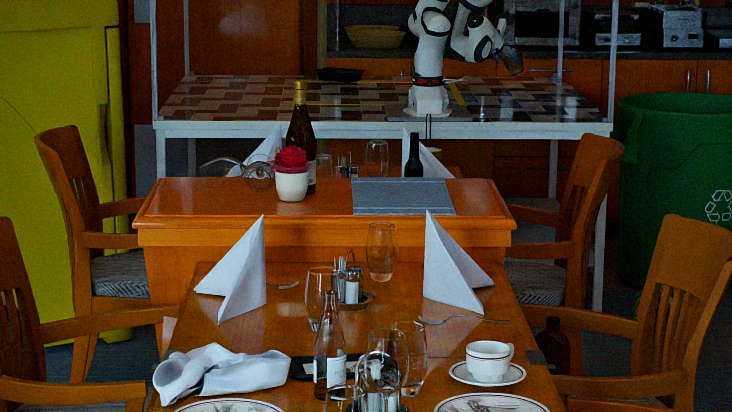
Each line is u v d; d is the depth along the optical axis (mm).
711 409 4882
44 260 5334
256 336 3143
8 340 3484
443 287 3395
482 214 3775
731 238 3380
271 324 3228
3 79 5115
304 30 7606
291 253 3765
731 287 6209
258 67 7711
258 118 5658
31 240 5296
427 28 5596
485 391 2821
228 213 3760
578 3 7082
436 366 2962
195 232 3737
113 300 4543
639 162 6143
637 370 3640
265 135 5621
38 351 3547
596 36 7121
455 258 3465
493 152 7079
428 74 5693
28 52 5138
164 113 5756
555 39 7025
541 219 4823
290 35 7678
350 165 4507
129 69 7696
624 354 5435
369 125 5612
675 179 6065
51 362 5289
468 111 5776
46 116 5214
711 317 3236
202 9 7638
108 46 5256
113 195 5394
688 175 6044
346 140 7048
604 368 5279
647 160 6106
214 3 7632
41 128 5214
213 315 3289
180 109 5856
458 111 5774
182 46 7677
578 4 7083
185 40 6801
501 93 6365
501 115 5781
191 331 3173
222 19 7652
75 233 4488
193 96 6200
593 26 7554
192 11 7639
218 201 3896
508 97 6252
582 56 6962
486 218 3751
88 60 5247
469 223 3738
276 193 4000
